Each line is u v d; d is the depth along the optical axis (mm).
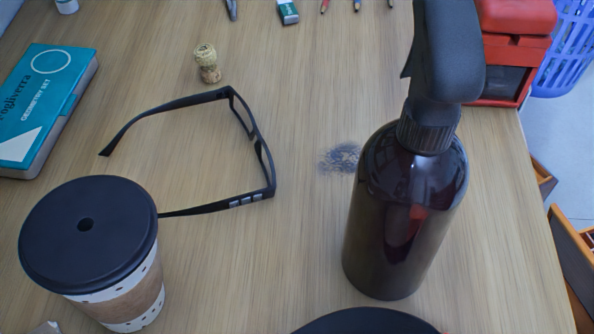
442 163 284
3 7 598
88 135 497
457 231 435
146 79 548
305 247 423
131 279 308
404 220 301
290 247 423
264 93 537
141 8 627
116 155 482
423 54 246
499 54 473
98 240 298
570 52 1633
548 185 1264
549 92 1587
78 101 526
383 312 343
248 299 394
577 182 1406
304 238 428
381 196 297
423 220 299
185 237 428
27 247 295
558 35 1409
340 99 533
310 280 405
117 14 619
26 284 400
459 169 290
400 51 582
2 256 415
